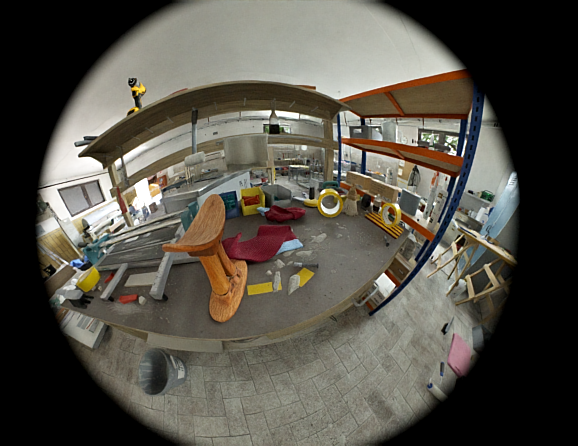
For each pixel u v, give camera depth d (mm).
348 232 383
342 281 227
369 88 947
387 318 501
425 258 255
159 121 260
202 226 164
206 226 163
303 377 297
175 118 290
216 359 375
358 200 662
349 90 1336
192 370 230
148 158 3047
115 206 1906
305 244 349
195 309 163
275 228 387
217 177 1001
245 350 495
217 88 237
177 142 3566
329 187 765
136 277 161
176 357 248
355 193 449
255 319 168
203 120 3052
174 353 283
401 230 350
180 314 140
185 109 296
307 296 209
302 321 162
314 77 1192
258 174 5505
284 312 182
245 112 3462
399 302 567
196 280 230
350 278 229
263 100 415
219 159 4994
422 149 186
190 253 131
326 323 674
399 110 262
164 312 126
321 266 275
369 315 610
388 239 322
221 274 175
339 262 278
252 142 476
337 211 456
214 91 251
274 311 185
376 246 304
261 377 306
